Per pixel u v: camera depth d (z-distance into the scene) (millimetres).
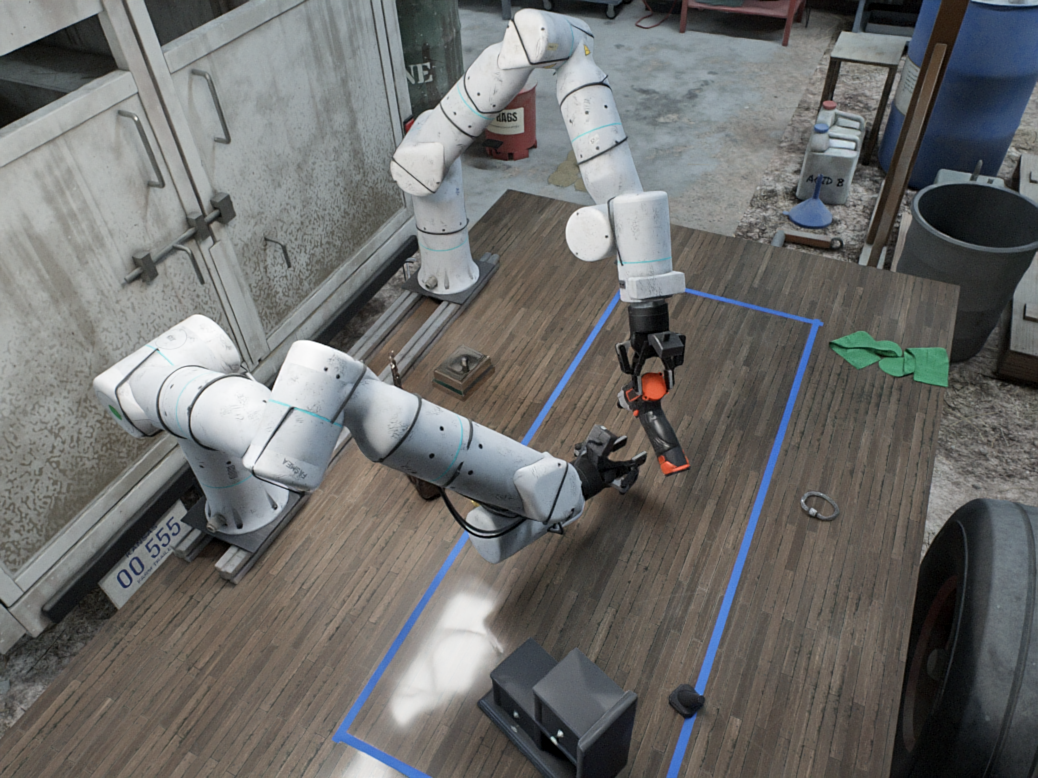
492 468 1117
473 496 1145
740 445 1656
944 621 1938
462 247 1949
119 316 1952
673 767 1201
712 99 4788
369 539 1525
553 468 1171
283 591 1450
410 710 1281
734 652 1329
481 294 2066
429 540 1517
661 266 1404
